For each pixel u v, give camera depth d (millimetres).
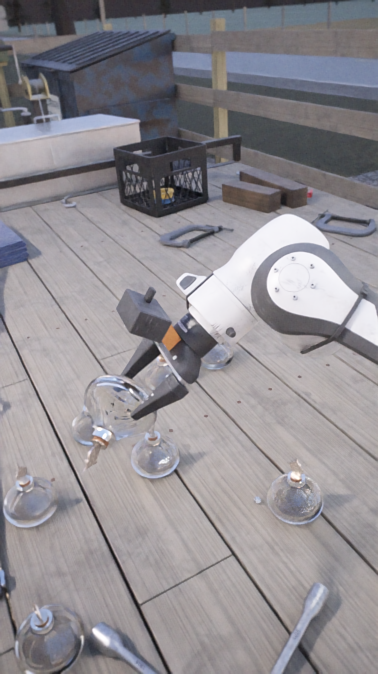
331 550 911
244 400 1272
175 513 999
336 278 515
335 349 630
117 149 2465
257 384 1322
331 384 1303
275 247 630
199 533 957
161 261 2013
